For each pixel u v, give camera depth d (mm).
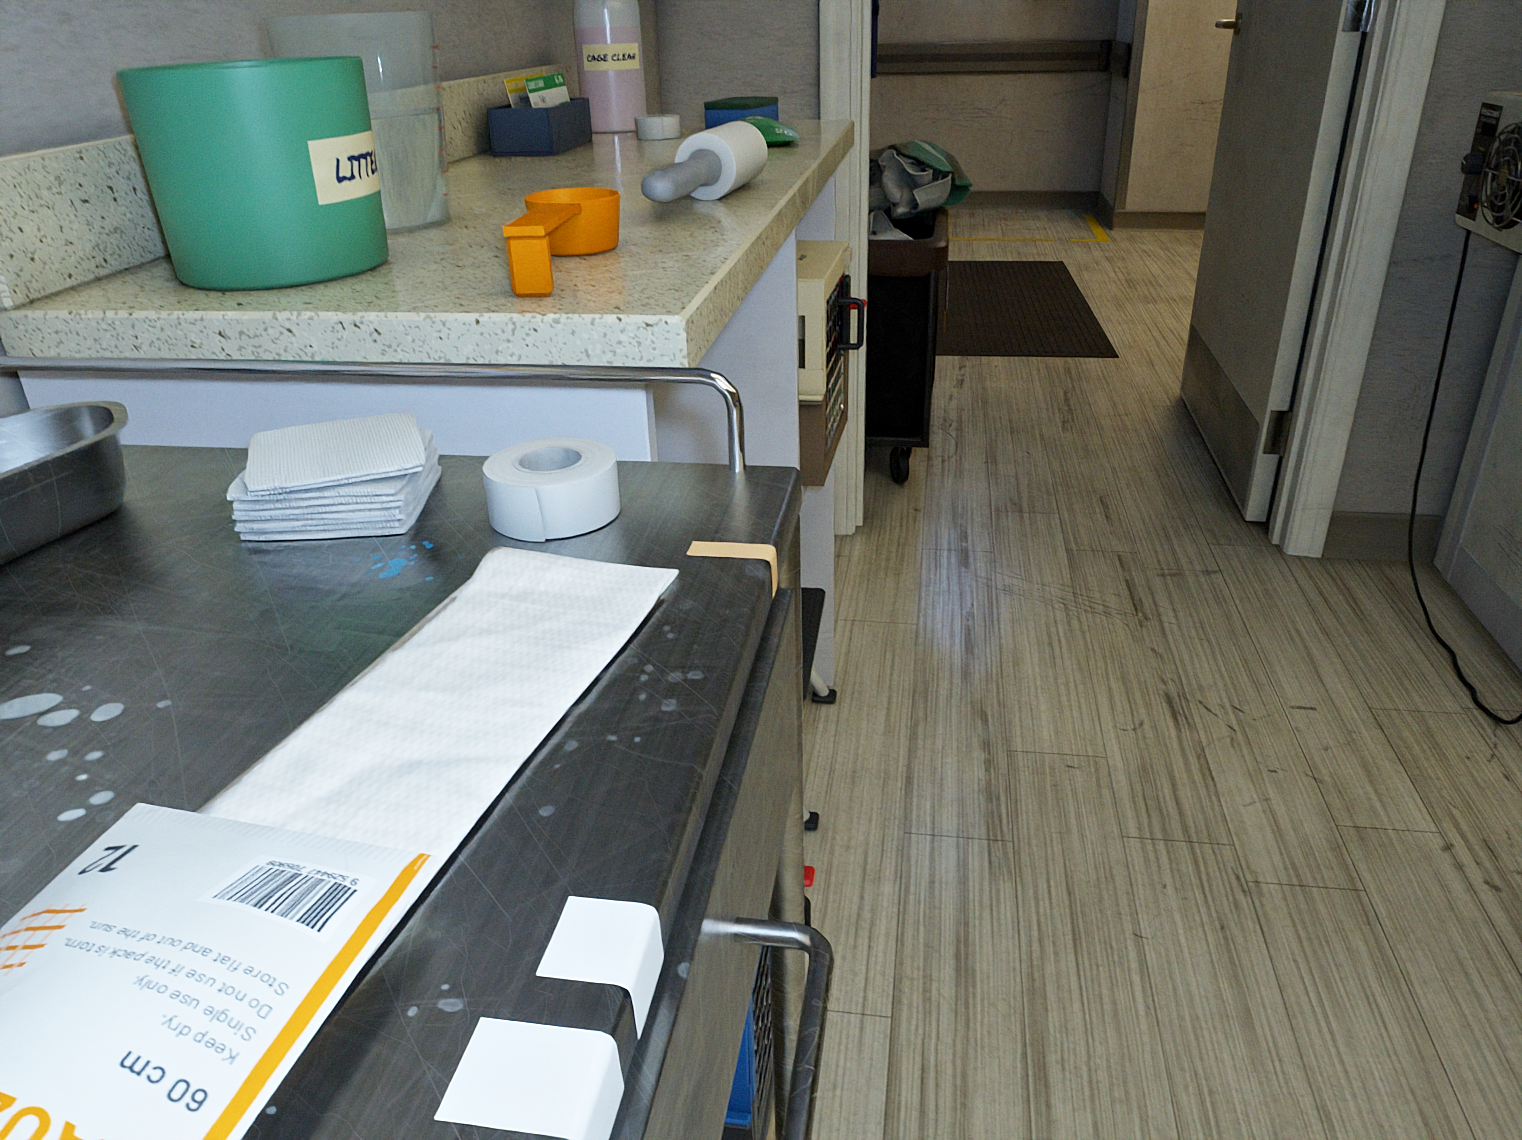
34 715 343
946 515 2491
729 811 332
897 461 2627
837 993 1295
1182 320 3939
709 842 320
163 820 277
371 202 660
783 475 503
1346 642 1962
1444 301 2008
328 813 293
